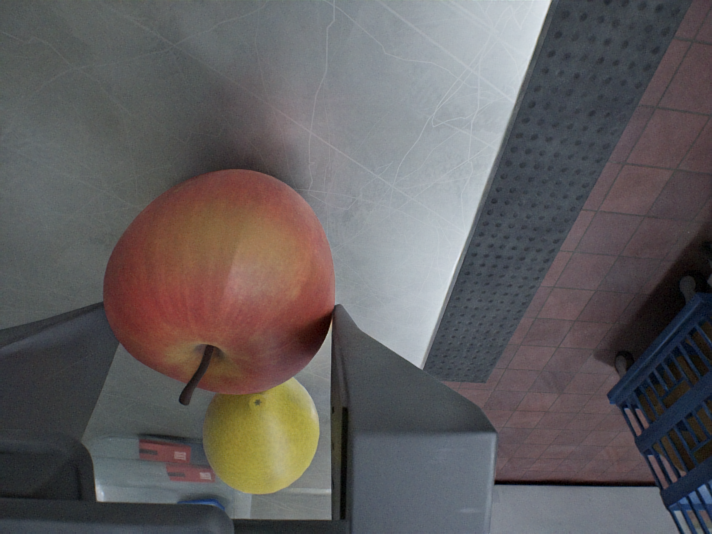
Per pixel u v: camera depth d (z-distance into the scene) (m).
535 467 2.393
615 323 1.590
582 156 1.127
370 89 0.130
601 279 1.439
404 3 0.115
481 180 0.151
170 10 0.115
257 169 0.147
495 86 0.130
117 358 0.214
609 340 1.656
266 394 0.184
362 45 0.122
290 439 0.182
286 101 0.132
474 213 0.162
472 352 1.670
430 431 0.061
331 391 0.117
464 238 0.169
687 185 1.202
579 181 1.177
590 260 1.382
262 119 0.136
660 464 1.387
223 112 0.134
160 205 0.112
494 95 0.132
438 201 0.157
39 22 0.116
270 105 0.133
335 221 0.162
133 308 0.106
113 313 0.112
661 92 1.028
